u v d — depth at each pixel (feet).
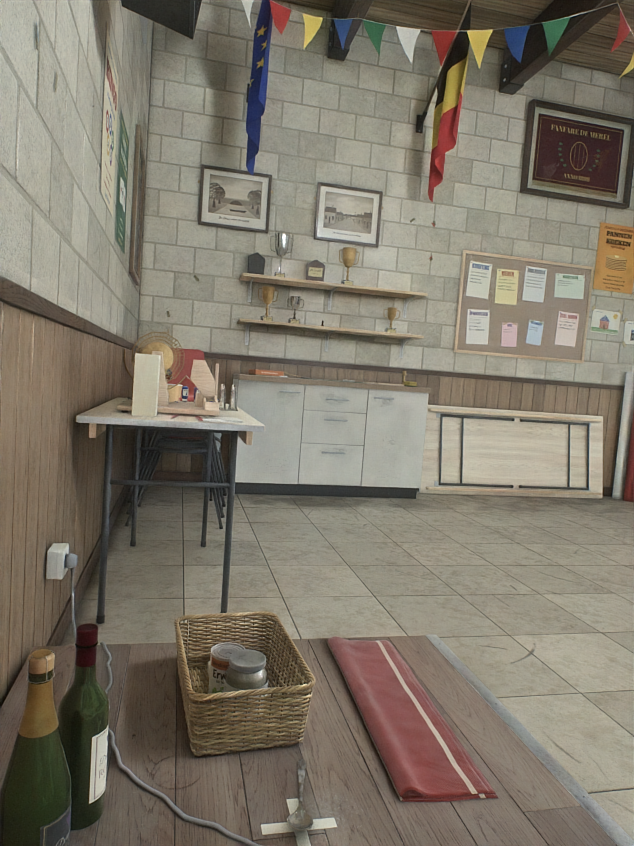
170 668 4.506
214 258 14.878
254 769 3.425
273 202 15.069
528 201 16.605
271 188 15.026
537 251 16.813
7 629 4.083
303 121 15.041
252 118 12.911
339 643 4.980
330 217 15.393
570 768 4.679
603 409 17.744
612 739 5.122
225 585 6.935
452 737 3.828
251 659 3.742
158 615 6.994
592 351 17.510
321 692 4.320
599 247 17.218
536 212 16.690
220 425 6.288
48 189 4.667
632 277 17.554
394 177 15.699
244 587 8.116
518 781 3.490
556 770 3.611
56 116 4.801
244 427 6.346
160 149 14.365
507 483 16.825
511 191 16.472
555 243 16.911
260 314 15.262
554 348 17.174
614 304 17.522
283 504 13.553
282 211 15.140
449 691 4.468
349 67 15.169
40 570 5.023
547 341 17.103
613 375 17.741
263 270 14.882
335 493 14.901
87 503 7.538
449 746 3.734
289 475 14.358
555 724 5.291
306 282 14.654
